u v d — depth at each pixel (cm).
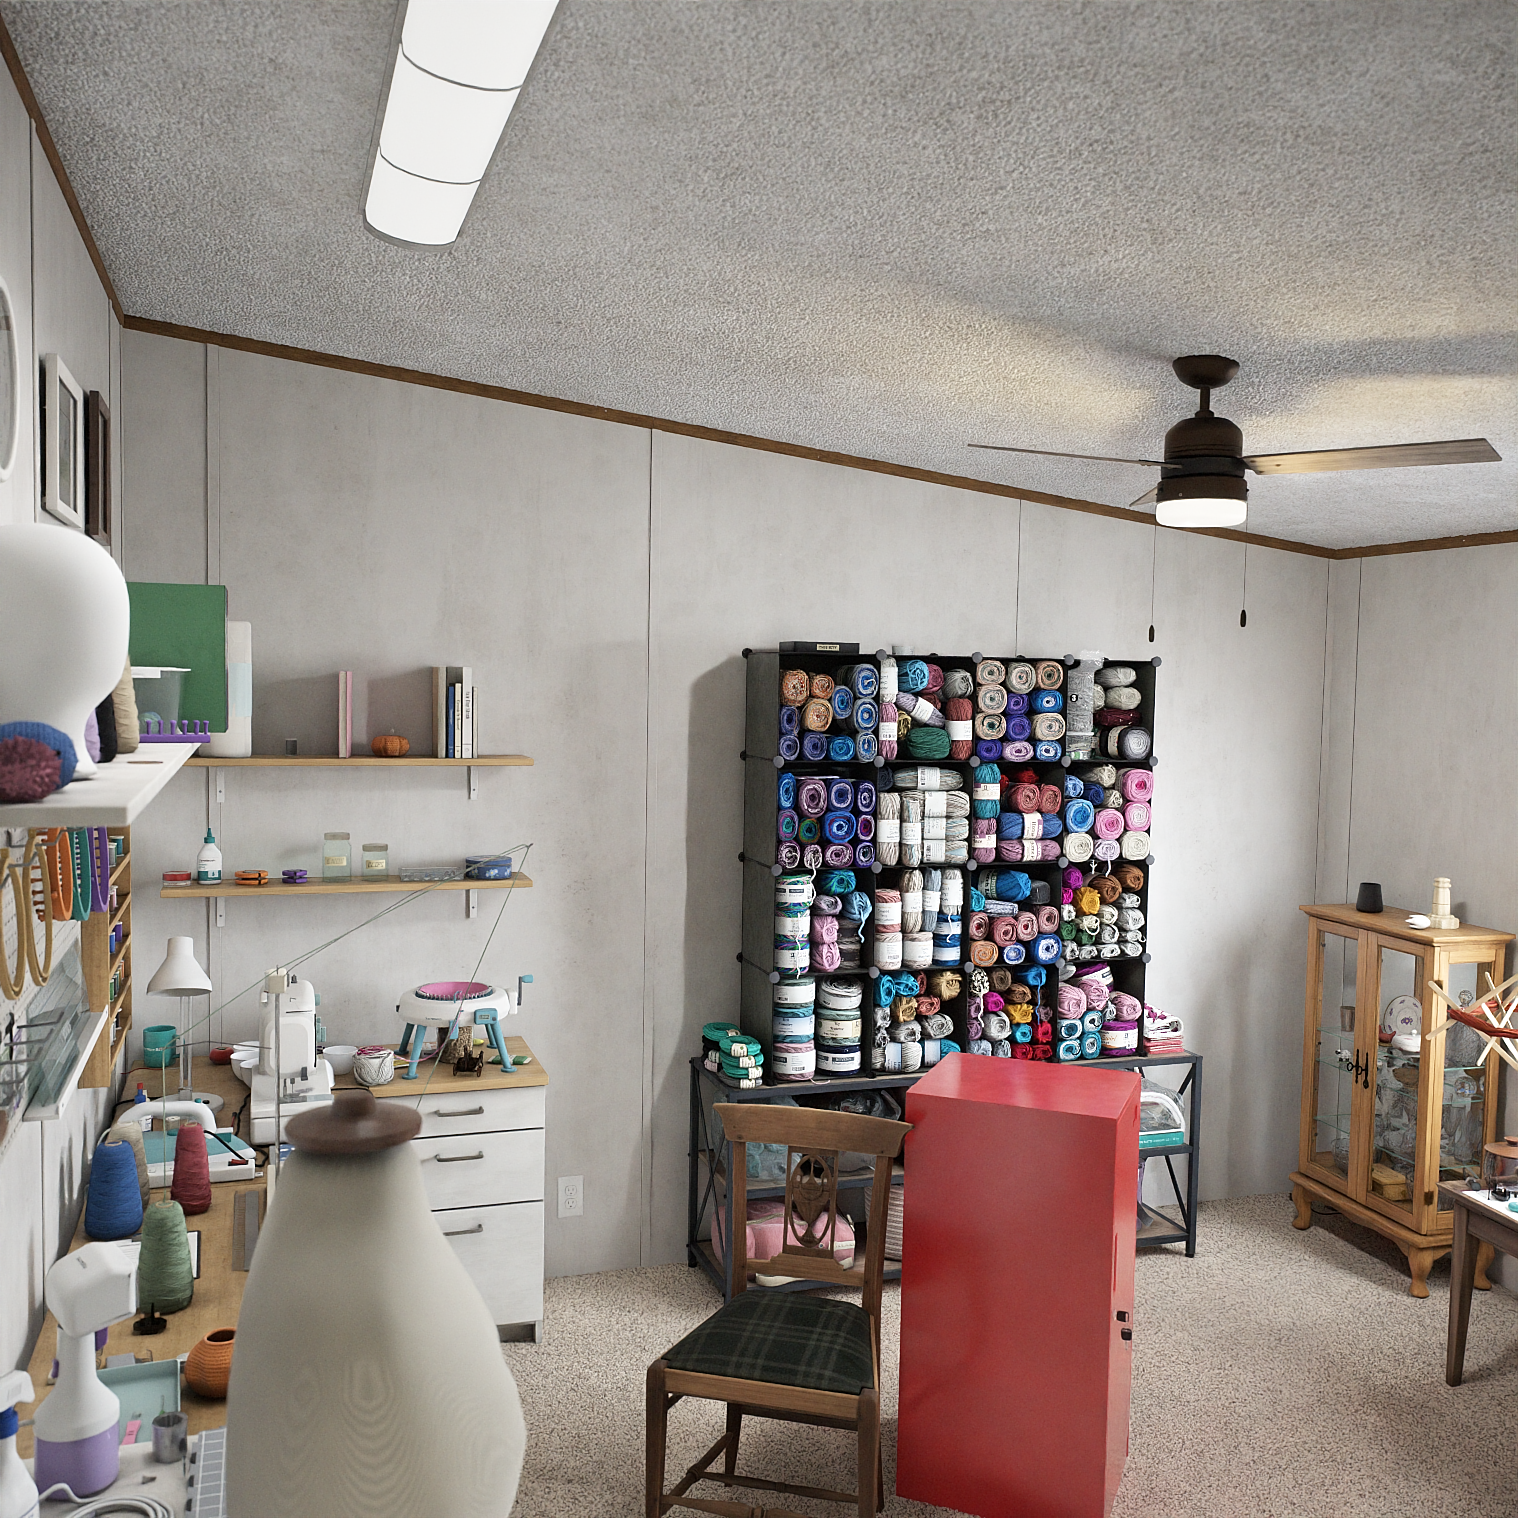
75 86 228.5
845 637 451.4
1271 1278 442.6
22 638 157.8
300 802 401.9
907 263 263.5
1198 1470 333.7
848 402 377.1
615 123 216.7
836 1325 296.0
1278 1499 322.3
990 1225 309.9
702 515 434.1
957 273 265.0
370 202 257.8
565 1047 430.6
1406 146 192.4
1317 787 513.0
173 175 265.0
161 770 183.9
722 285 290.4
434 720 404.4
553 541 420.1
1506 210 209.0
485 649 415.7
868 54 185.2
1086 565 477.4
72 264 286.2
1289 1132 518.4
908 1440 319.1
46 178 252.9
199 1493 172.4
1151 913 493.9
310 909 404.6
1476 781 450.3
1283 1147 518.0
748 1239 413.7
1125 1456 336.3
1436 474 377.9
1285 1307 422.1
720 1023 435.7
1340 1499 322.6
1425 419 325.6
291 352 393.1
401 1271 109.4
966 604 464.1
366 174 248.6
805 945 414.3
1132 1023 450.2
